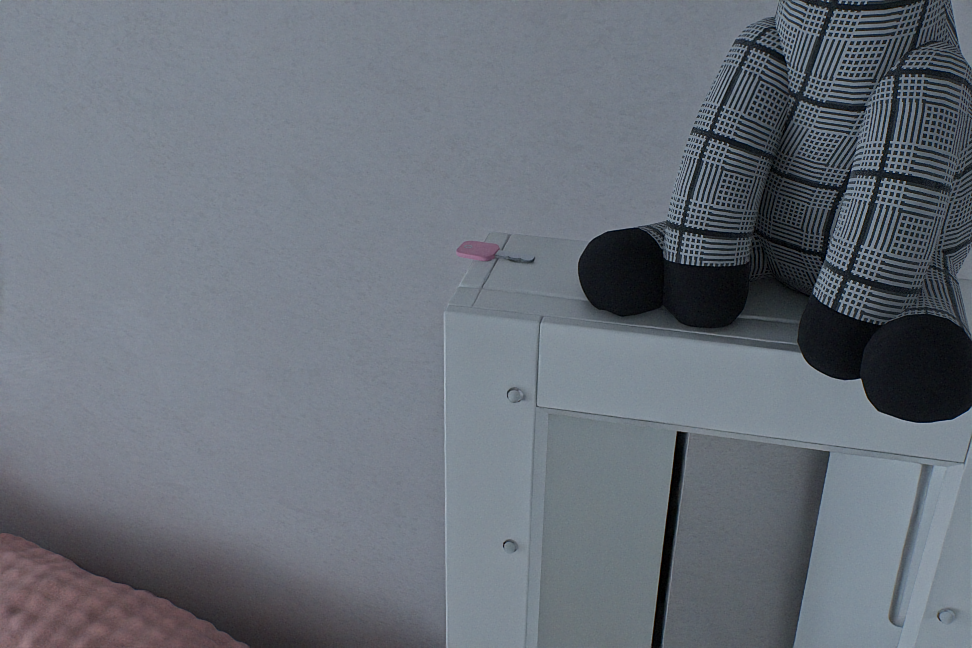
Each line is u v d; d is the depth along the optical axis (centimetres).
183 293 120.5
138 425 136.5
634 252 58.3
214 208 111.9
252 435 129.1
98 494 148.2
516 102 92.3
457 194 99.6
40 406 142.2
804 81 53.1
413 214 102.7
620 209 94.1
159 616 127.3
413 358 112.7
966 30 76.1
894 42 49.9
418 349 111.7
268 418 126.4
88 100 110.5
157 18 101.7
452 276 105.0
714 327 58.2
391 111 97.5
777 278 62.5
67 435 143.4
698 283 56.9
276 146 104.5
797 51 52.8
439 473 120.5
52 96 112.0
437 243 103.5
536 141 93.6
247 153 106.3
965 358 48.2
